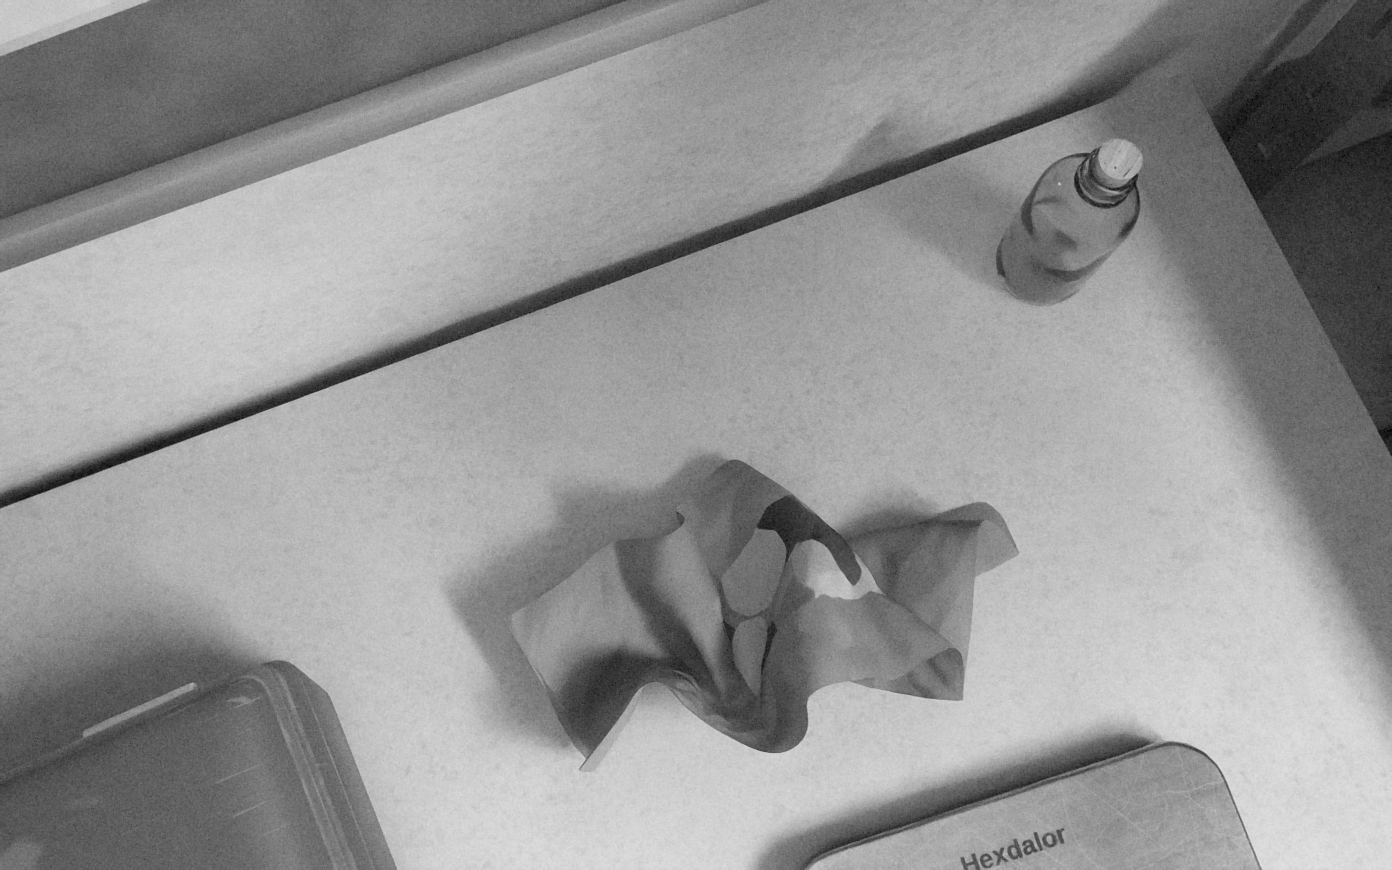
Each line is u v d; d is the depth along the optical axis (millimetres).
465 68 327
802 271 522
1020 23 465
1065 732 481
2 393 436
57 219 319
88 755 401
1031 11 459
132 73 284
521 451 506
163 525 499
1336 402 510
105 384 460
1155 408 509
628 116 418
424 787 477
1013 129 567
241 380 505
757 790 476
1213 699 484
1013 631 489
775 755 479
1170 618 490
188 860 392
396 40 310
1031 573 494
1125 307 519
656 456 505
